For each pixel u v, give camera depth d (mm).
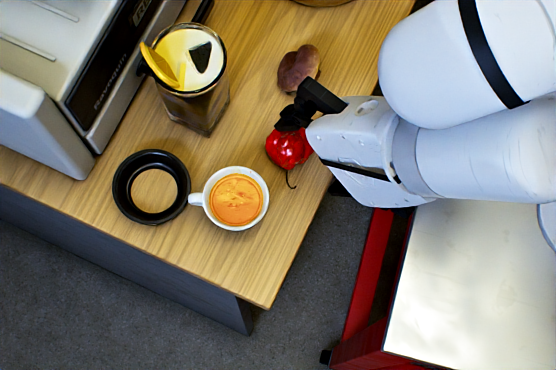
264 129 860
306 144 824
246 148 854
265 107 866
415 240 804
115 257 1121
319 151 717
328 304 1554
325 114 724
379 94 1659
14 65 680
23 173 843
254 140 857
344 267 1572
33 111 638
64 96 681
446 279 796
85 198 838
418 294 792
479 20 438
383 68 517
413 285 794
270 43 883
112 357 1522
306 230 836
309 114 735
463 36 448
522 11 424
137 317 1541
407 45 489
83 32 688
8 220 1485
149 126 858
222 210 801
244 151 854
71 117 718
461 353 779
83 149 782
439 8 461
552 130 529
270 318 1546
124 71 793
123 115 860
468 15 442
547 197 537
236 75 874
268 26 888
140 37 801
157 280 1180
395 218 1597
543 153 526
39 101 641
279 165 837
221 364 1523
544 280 798
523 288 795
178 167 835
